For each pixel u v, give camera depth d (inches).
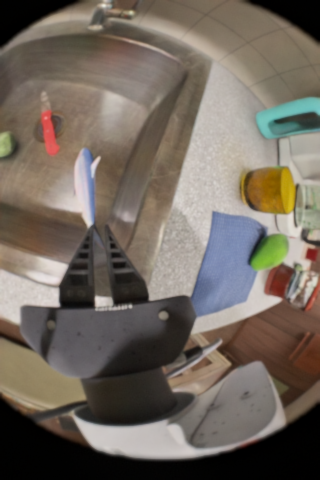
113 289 3.66
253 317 79.31
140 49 5.18
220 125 7.97
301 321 47.46
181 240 7.72
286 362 38.73
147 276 7.01
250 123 9.36
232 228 9.25
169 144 6.65
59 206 10.45
